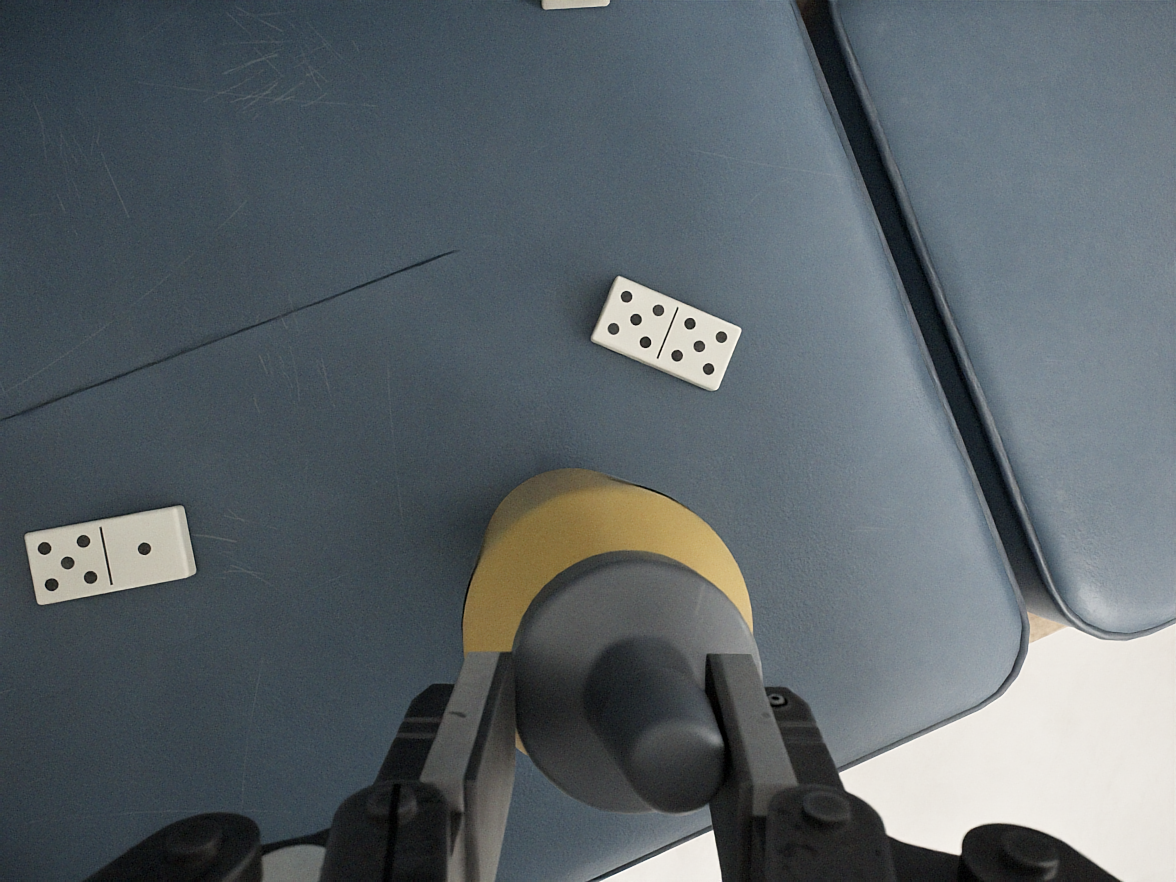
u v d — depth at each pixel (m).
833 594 0.317
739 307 0.313
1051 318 0.325
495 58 0.304
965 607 0.326
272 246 0.299
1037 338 0.325
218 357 0.297
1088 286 0.325
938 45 0.319
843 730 0.321
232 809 0.299
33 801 0.293
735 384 0.313
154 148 0.294
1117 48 0.325
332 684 0.302
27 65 0.291
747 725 0.112
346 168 0.300
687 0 0.311
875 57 0.323
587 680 0.138
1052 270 0.325
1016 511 0.336
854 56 0.326
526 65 0.305
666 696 0.114
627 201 0.309
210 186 0.296
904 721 0.324
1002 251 0.325
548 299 0.307
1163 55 0.327
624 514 0.172
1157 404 0.328
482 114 0.304
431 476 0.304
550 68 0.306
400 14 0.301
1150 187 0.327
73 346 0.294
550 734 0.139
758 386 0.314
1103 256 0.325
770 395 0.314
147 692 0.297
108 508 0.294
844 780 0.789
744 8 0.315
